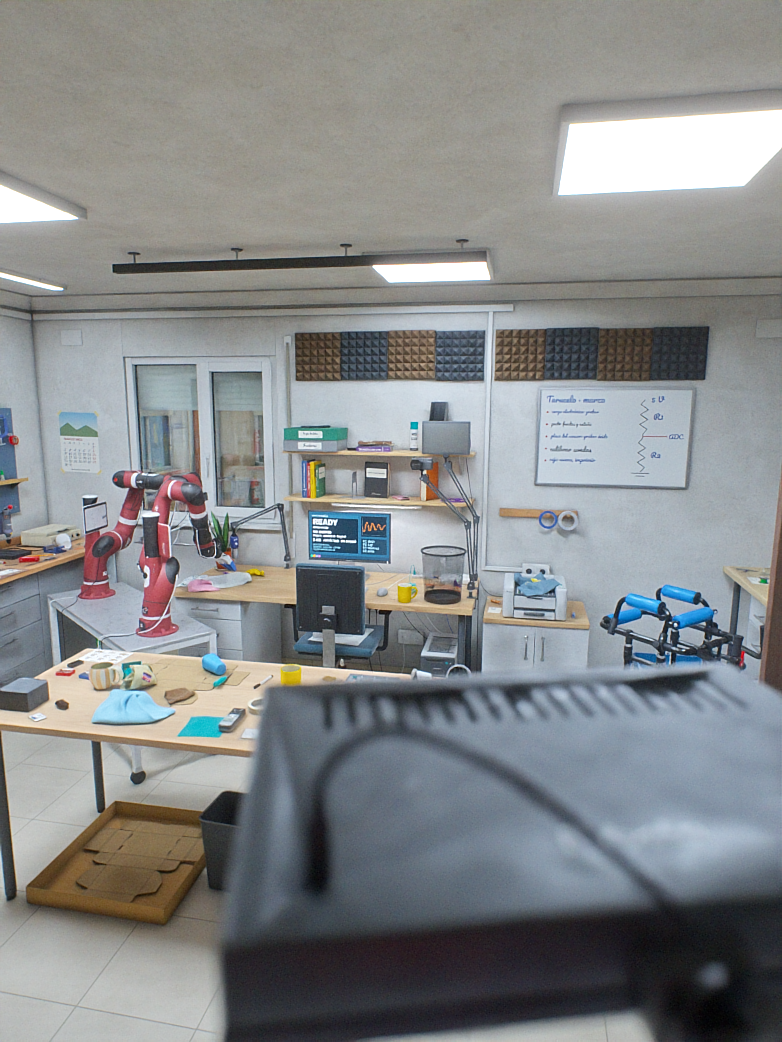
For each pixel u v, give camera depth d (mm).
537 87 1514
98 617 3618
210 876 2541
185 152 1921
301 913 202
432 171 2063
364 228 2734
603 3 1197
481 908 204
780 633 1808
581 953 202
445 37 1311
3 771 2419
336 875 218
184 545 4622
